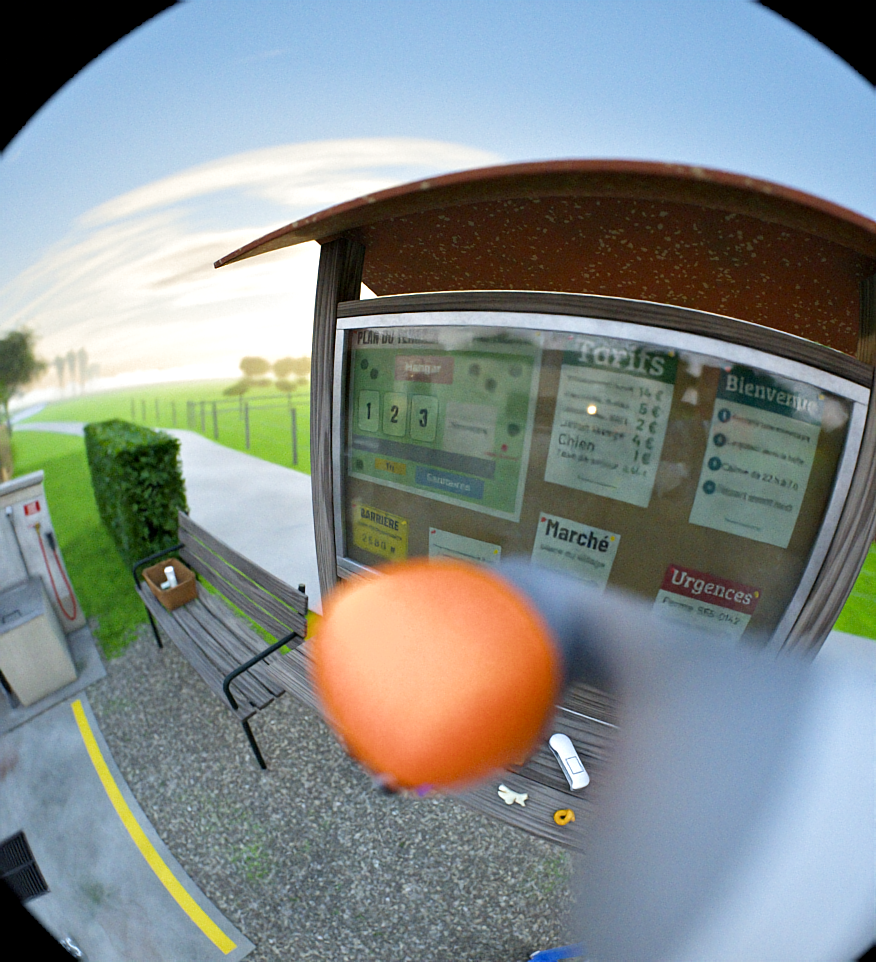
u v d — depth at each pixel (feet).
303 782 4.241
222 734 4.613
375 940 2.249
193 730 4.480
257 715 5.183
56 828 1.564
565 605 0.670
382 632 0.459
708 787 0.168
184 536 6.097
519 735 0.484
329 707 0.493
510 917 2.694
